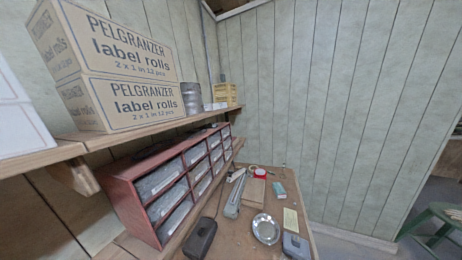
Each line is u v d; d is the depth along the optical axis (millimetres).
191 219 389
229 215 666
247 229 615
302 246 493
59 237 275
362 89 786
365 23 689
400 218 954
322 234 1247
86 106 202
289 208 709
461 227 746
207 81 871
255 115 1115
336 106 867
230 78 1087
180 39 617
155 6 485
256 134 1175
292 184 898
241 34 938
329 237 1216
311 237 556
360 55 739
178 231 349
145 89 260
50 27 171
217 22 973
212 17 911
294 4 771
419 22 621
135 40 240
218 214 712
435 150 755
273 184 859
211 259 510
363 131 859
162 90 299
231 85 798
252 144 1229
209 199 829
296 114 983
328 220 1197
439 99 681
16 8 226
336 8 711
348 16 704
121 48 218
